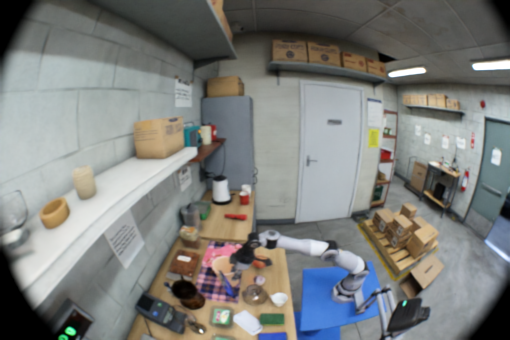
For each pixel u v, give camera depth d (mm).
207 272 702
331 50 1672
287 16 1406
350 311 409
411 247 1228
